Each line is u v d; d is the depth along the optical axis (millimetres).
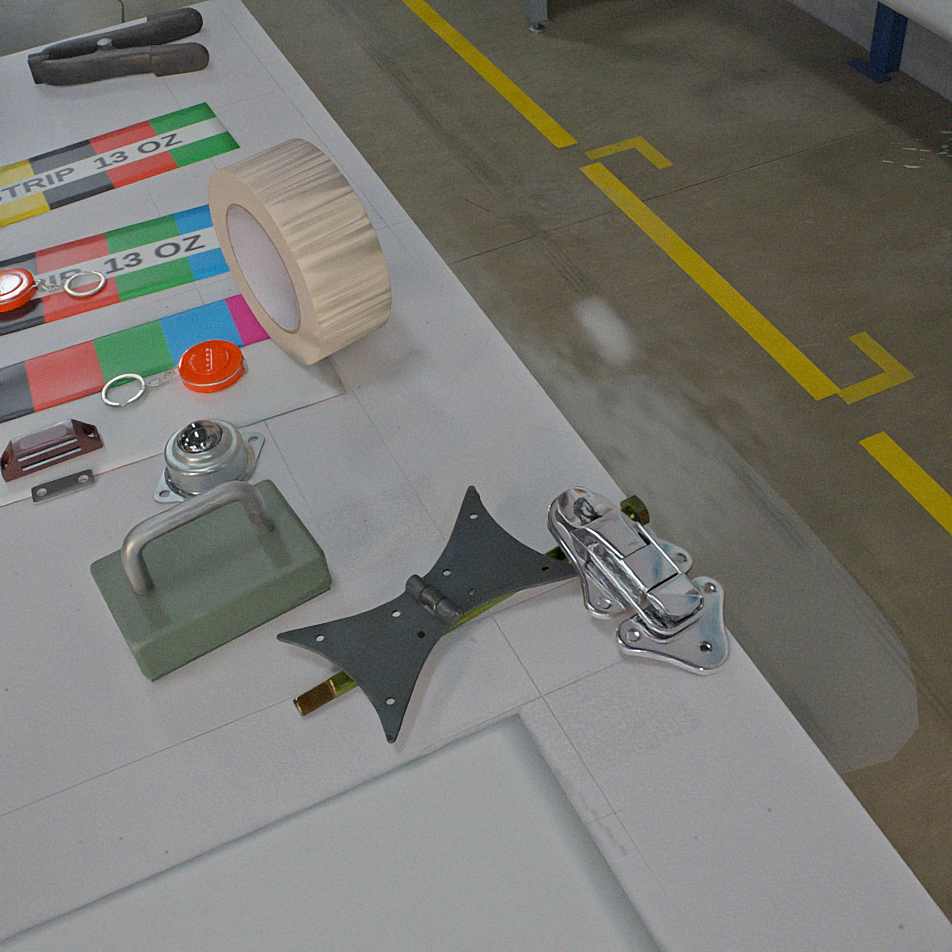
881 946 428
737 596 1619
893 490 1737
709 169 2394
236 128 901
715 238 2220
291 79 953
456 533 570
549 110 2611
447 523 595
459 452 630
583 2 3007
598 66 2747
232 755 507
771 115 2534
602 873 457
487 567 554
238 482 534
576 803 480
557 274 2173
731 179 2362
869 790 1397
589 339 2033
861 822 464
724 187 2343
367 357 692
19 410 678
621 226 2269
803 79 2642
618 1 2998
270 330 701
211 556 550
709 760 489
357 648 528
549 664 530
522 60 2794
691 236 2230
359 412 658
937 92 2562
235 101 933
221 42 1015
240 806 489
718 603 541
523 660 532
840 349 1970
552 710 512
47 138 915
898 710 1471
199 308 732
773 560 1659
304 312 634
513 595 559
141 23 1007
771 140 2460
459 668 532
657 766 489
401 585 568
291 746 508
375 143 2561
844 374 1925
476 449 631
